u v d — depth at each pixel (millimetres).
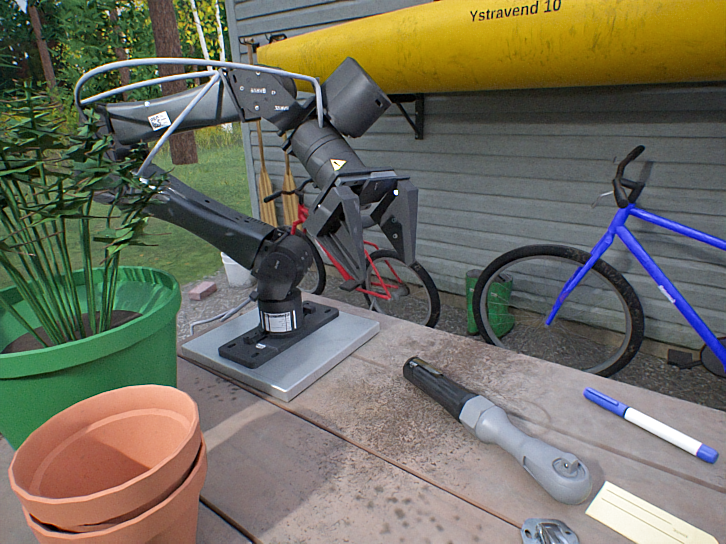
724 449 458
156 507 296
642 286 2088
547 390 558
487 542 372
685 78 1327
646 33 1209
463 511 400
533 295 2426
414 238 565
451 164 2453
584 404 531
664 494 410
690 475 429
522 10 1343
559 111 2059
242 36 3065
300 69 2043
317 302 824
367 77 515
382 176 533
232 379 603
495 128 2253
